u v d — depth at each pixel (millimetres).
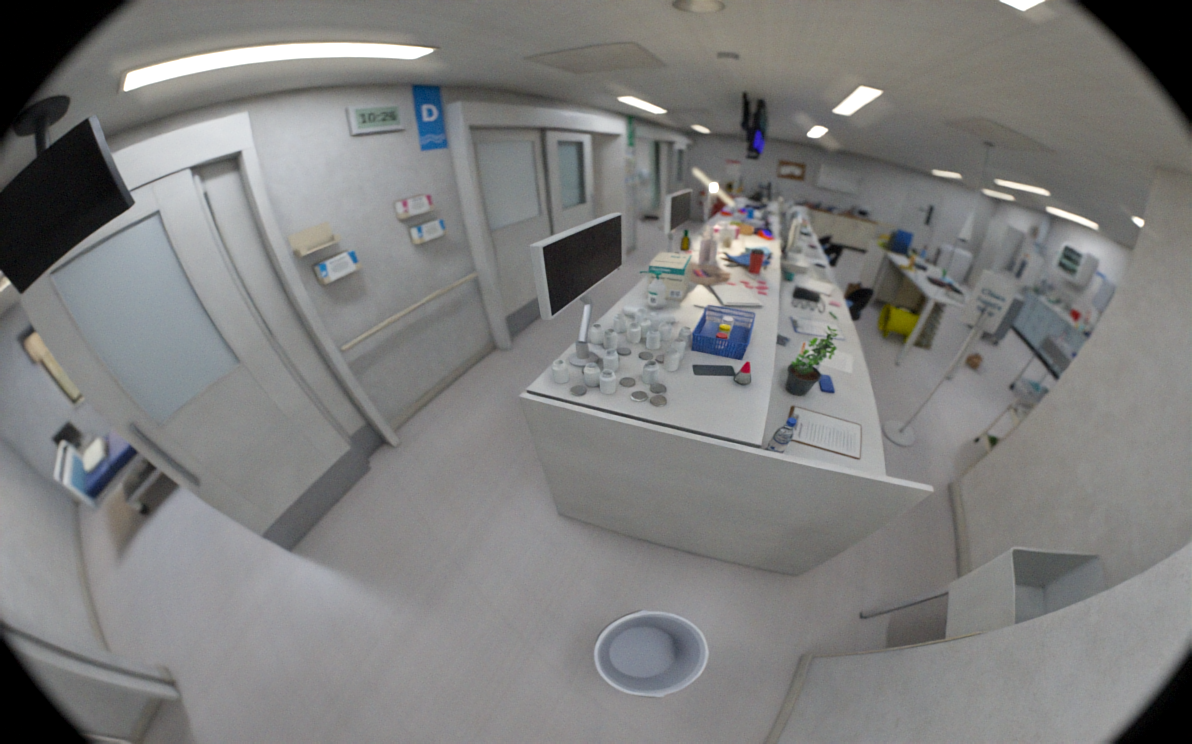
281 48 364
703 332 1419
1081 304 2257
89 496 872
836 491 891
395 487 1964
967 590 653
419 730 789
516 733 845
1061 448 831
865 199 5790
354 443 1999
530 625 1321
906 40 396
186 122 446
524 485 2000
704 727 853
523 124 2123
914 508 1649
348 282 1681
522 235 2914
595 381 1140
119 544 1069
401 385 2320
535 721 906
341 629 1175
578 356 1249
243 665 802
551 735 847
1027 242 3398
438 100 1520
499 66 1270
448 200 2077
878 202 5689
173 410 865
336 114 1062
